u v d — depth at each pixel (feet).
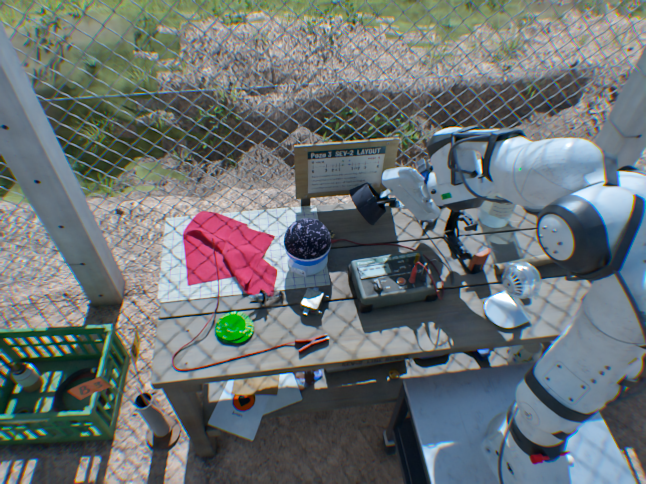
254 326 3.741
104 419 5.230
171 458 4.999
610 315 2.234
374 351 3.614
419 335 3.710
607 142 5.495
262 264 4.112
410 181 3.806
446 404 3.827
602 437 3.668
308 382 4.708
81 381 5.513
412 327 3.756
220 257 4.177
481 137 2.871
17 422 4.597
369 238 4.362
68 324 6.035
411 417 3.849
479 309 3.875
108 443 5.087
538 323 3.795
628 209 2.107
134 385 5.520
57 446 5.056
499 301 3.893
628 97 5.107
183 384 3.481
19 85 4.053
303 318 3.795
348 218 4.524
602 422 3.745
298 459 5.014
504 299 3.907
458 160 3.326
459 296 3.956
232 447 5.083
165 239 4.310
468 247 4.308
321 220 4.501
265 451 5.062
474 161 3.364
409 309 3.865
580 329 2.441
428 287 3.794
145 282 6.483
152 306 6.233
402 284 3.794
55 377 5.540
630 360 2.352
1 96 3.935
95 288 5.939
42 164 4.487
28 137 4.255
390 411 5.365
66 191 4.820
